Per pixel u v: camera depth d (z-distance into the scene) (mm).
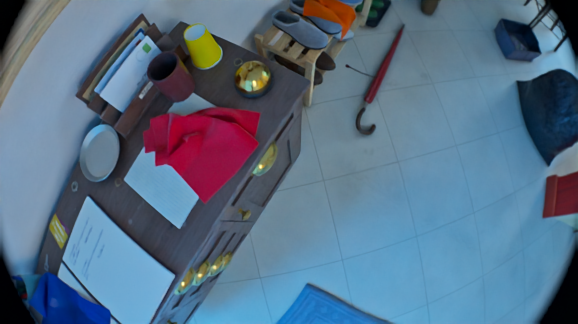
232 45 604
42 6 223
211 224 505
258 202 991
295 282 1203
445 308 1113
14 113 324
